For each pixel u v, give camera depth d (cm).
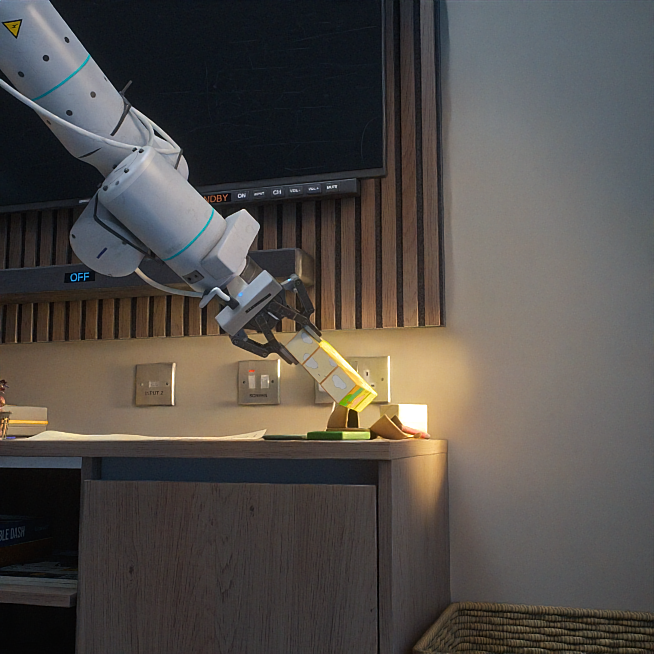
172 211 105.5
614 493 141.8
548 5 155.2
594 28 152.1
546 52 154.3
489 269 152.8
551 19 154.7
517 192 152.9
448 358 153.2
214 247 108.7
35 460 128.8
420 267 154.5
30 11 102.6
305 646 110.2
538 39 155.0
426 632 119.6
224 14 163.8
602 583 140.7
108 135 111.8
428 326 153.4
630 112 148.4
